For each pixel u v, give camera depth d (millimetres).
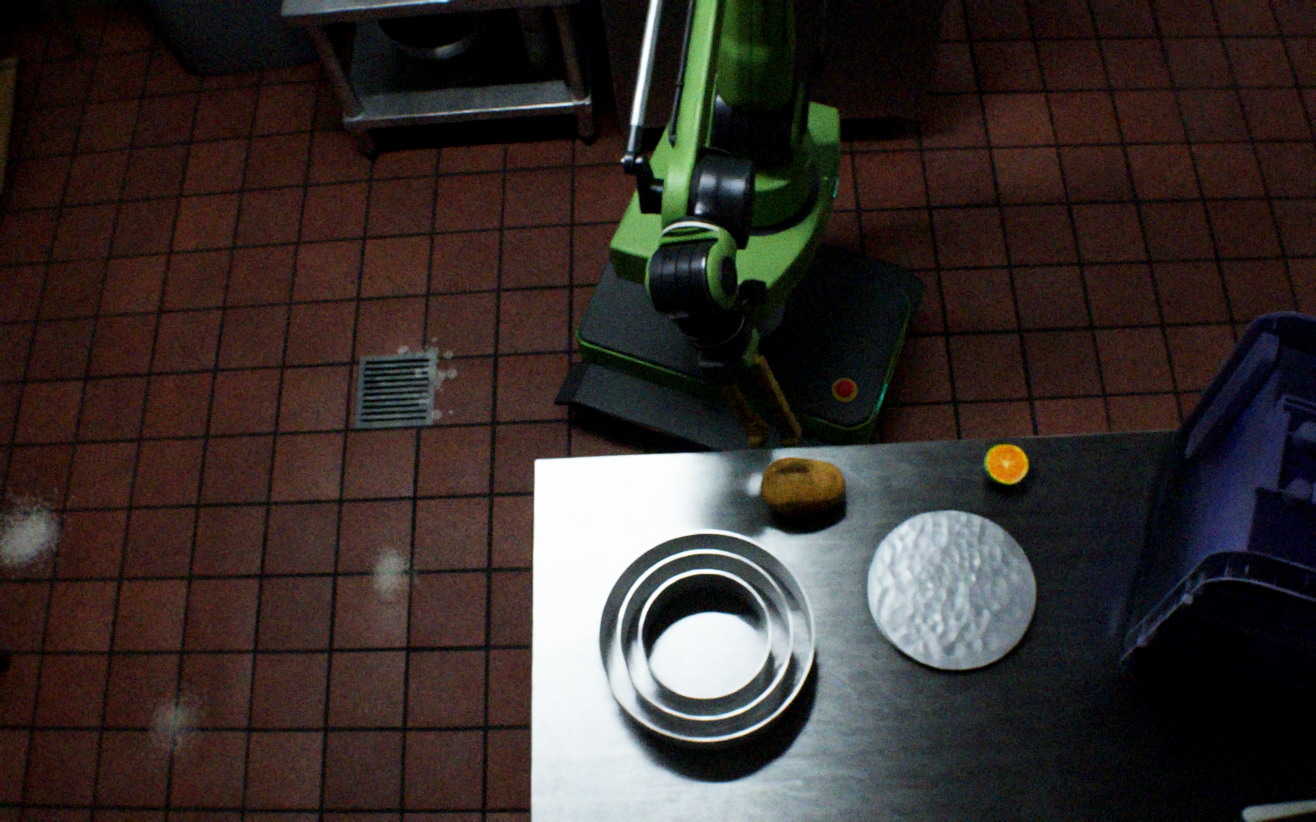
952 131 2953
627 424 2700
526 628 2534
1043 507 1626
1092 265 2790
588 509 1665
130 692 2524
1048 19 3077
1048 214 2846
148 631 2576
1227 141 2905
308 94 3121
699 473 1676
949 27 3081
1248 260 2772
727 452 1685
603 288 2558
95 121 3141
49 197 3052
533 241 2898
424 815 2393
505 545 2608
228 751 2464
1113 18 3069
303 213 2977
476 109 2851
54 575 2642
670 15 2518
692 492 1666
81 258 2970
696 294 1336
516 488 2657
